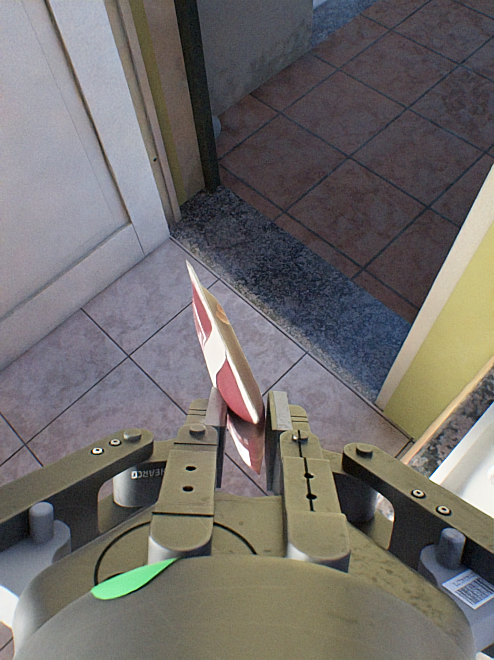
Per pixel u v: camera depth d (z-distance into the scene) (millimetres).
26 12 843
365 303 1393
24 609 89
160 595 60
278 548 107
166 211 1499
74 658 55
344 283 1425
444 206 1526
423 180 1575
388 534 144
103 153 1151
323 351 1336
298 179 1603
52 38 902
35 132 991
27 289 1247
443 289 777
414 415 1135
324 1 2010
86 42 940
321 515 105
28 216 1106
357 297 1403
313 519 103
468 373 871
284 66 1837
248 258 1479
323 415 1259
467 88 1748
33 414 1299
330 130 1691
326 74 1816
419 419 1130
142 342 1375
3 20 822
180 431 154
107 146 1131
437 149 1630
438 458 352
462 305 763
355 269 1443
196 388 1308
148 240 1451
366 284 1419
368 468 140
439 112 1703
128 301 1435
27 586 95
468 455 343
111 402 1303
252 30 1611
